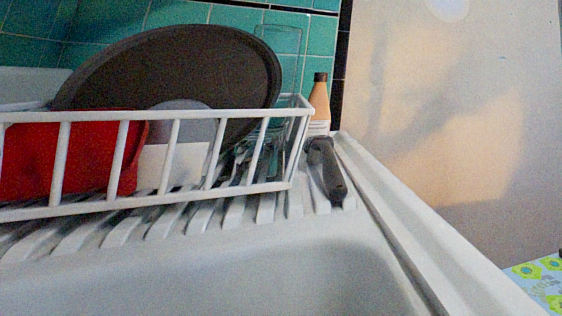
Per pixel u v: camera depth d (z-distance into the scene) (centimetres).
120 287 24.2
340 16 85.9
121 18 65.3
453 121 95.6
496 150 100.3
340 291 28.7
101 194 31.6
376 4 92.6
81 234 27.4
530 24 119.1
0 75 44.4
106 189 31.1
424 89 93.6
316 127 67.0
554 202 106.1
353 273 28.9
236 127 45.2
